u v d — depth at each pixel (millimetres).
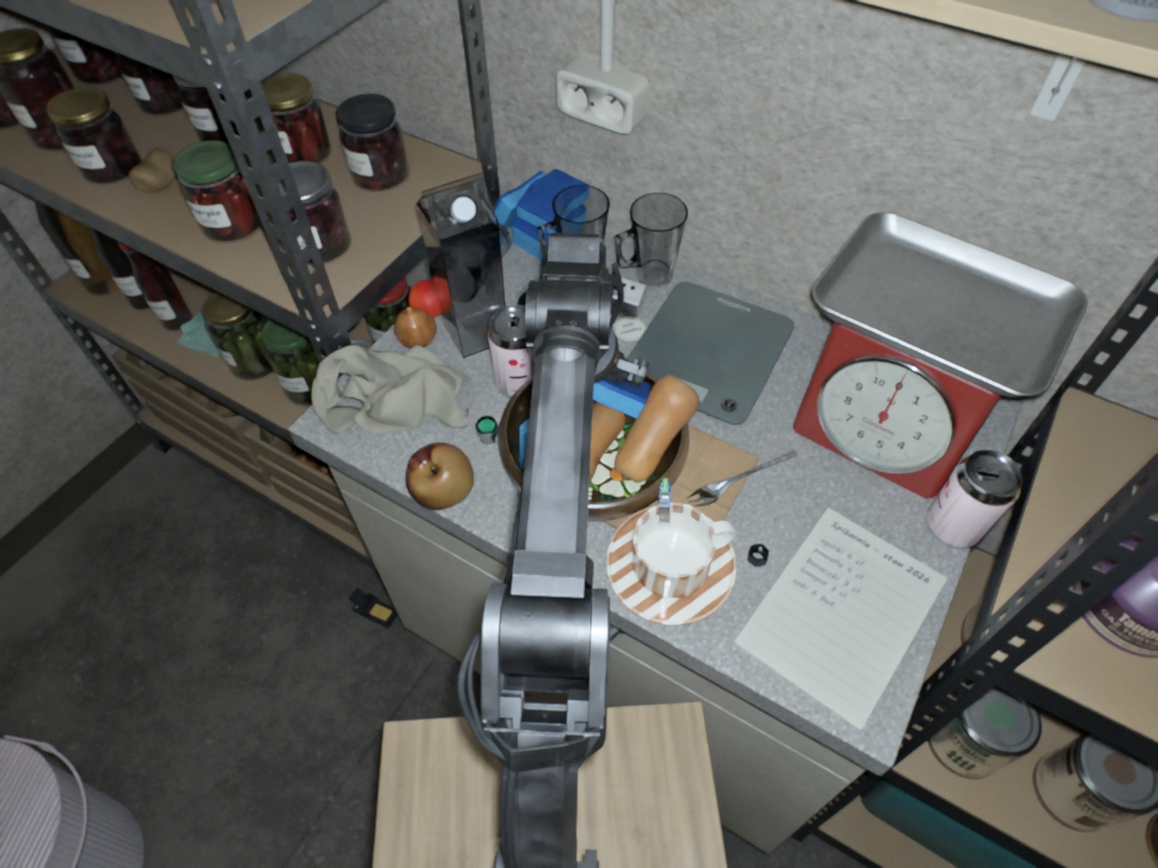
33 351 1691
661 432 917
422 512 980
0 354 1632
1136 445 919
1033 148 831
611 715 879
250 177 864
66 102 1150
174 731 1644
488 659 523
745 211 1082
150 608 1805
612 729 870
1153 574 731
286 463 1631
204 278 1128
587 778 841
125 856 1436
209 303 1386
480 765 849
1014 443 1119
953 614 1201
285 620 1786
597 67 1029
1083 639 783
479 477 982
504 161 1261
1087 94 771
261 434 1657
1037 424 1002
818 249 1063
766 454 1000
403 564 1297
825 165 971
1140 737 732
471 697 552
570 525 558
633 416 952
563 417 607
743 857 1501
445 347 1109
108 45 831
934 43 811
